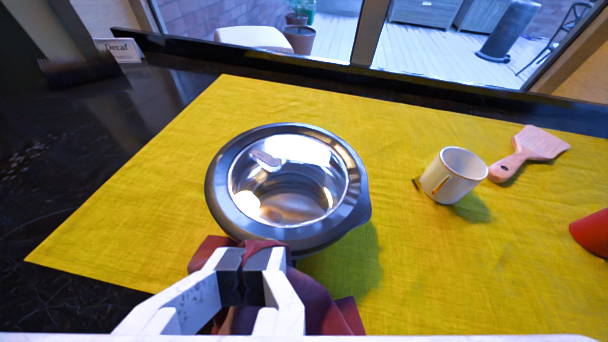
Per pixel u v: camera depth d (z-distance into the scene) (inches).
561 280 9.52
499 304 8.65
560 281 9.48
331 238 6.97
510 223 11.35
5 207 9.74
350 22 169.67
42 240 8.91
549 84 25.27
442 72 114.67
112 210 10.04
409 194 12.16
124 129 13.95
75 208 9.99
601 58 21.58
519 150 14.84
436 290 8.82
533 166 14.74
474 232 10.81
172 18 50.37
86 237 9.11
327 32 146.41
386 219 10.93
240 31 41.13
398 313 8.16
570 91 23.95
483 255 10.01
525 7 113.54
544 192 13.14
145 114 15.19
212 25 65.74
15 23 20.12
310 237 6.90
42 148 12.30
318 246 6.79
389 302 8.39
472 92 19.58
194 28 58.27
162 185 11.19
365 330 7.72
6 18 19.90
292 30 100.00
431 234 10.53
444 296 8.69
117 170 11.68
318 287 7.32
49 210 9.82
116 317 7.41
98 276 8.17
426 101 19.90
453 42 155.62
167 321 2.29
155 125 14.47
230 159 9.04
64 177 11.09
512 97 19.25
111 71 18.11
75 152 12.30
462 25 173.75
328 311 7.68
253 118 15.84
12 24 20.26
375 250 9.78
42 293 7.69
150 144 13.14
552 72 24.51
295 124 10.95
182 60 21.57
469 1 168.03
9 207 9.75
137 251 8.90
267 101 17.57
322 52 120.01
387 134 15.85
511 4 118.43
